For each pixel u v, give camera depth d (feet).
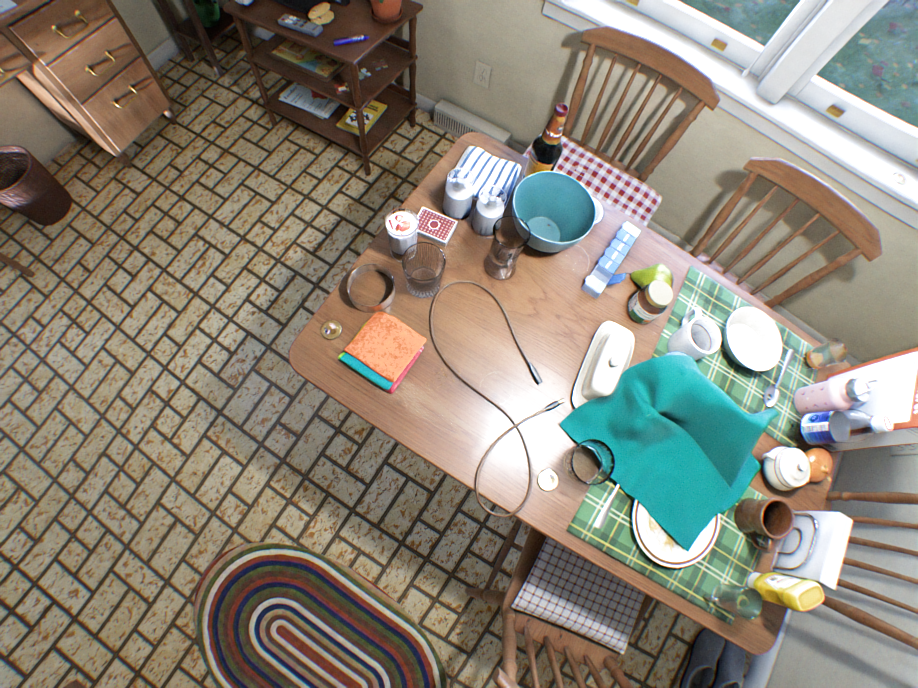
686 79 3.906
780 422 3.202
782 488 2.900
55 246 5.873
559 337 3.300
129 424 5.207
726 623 2.742
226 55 7.192
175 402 5.343
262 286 5.889
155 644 4.465
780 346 3.186
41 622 4.432
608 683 4.674
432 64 6.055
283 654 4.544
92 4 4.527
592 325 3.346
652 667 4.748
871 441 2.749
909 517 4.134
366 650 4.632
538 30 4.749
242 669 4.452
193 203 6.216
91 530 4.777
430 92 6.571
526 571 3.701
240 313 5.756
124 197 6.189
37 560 4.619
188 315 5.698
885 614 3.852
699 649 4.702
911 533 4.036
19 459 4.947
